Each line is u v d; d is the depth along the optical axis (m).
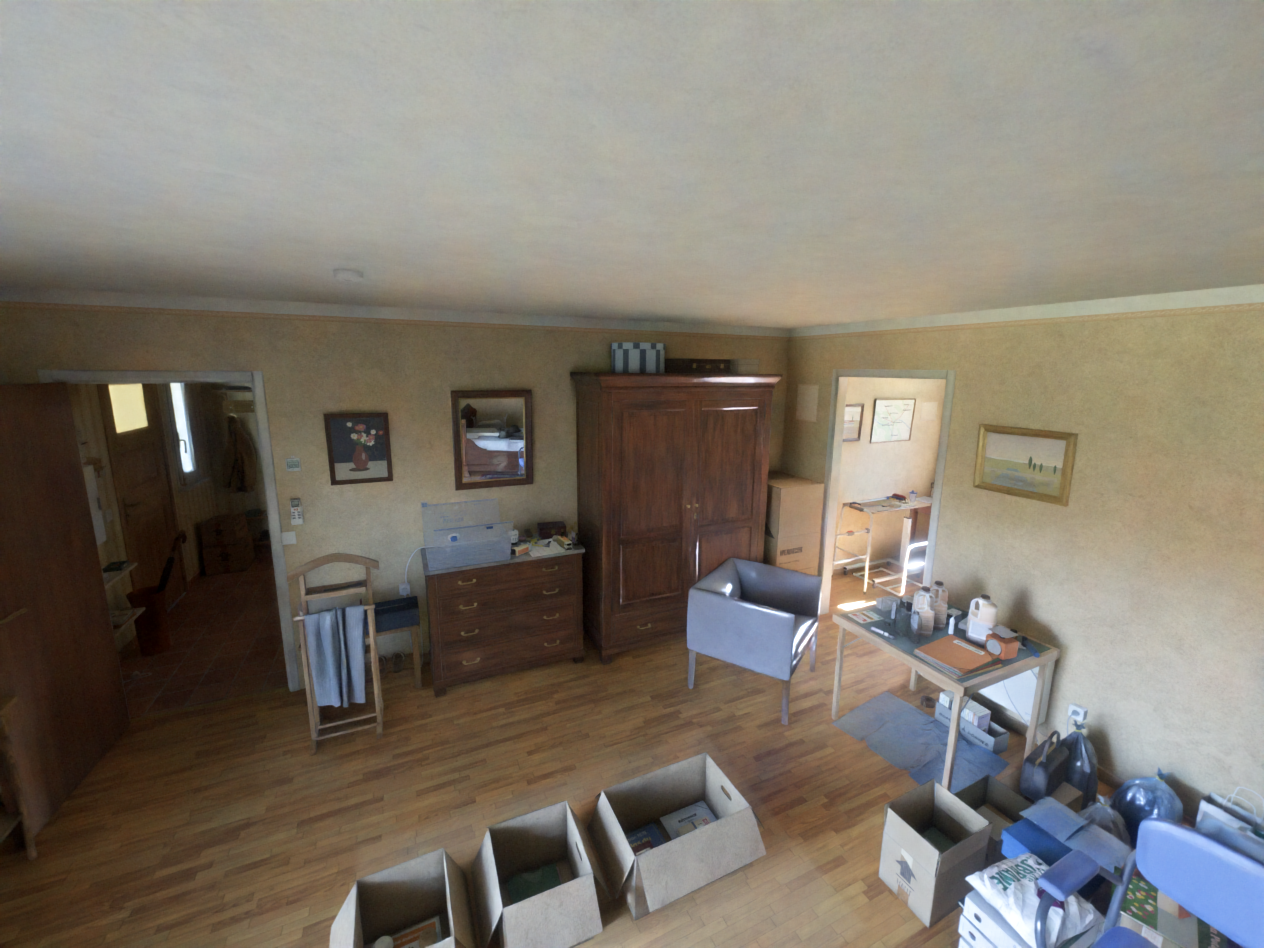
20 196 1.163
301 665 3.388
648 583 3.758
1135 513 2.515
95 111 0.765
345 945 1.678
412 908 1.958
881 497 5.472
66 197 1.166
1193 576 2.343
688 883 1.954
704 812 2.439
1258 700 2.187
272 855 2.252
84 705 2.672
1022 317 2.908
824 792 2.621
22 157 0.941
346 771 2.722
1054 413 2.799
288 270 2.039
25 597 2.342
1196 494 2.317
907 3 0.522
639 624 3.781
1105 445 2.605
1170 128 0.781
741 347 4.439
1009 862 1.909
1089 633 2.720
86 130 0.828
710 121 0.775
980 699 3.261
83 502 2.751
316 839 2.330
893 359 3.682
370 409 3.310
